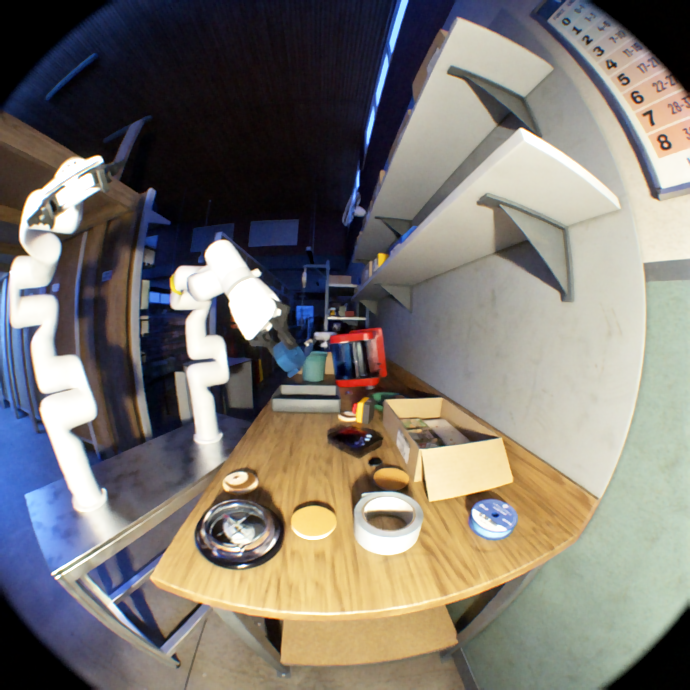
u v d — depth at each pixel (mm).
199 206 5594
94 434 1232
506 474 412
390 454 586
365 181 2993
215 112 2244
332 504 393
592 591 111
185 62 1011
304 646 343
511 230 382
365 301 2152
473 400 655
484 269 595
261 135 3123
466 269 692
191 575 183
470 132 447
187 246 6606
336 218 6952
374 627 431
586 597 114
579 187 175
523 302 449
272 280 5063
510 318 498
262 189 5234
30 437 891
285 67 1617
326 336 1845
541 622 162
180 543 232
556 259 304
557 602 165
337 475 490
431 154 597
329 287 2691
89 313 1018
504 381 518
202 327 814
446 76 267
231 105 2183
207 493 371
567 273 308
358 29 1017
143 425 1245
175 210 5449
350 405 967
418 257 685
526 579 251
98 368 1091
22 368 924
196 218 6350
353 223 4811
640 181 107
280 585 207
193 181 4208
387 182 816
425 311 1054
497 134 398
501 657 170
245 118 2576
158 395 3113
